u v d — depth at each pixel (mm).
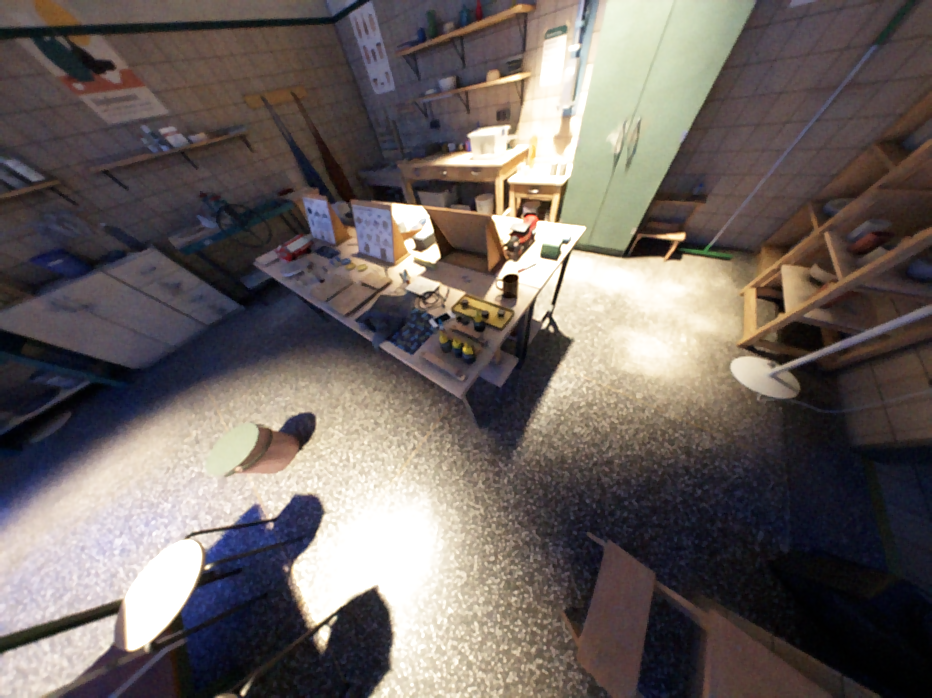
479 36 2001
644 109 1461
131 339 2164
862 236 1146
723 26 1123
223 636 1002
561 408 1402
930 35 1092
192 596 1109
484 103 2349
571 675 798
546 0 1656
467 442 1363
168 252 2358
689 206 2027
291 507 1292
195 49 2009
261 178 2679
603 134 1658
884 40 1152
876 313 1223
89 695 814
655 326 1676
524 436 1333
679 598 668
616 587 761
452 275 1163
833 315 1180
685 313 1707
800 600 808
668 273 2011
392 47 2458
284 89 2520
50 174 1747
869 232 1126
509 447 1308
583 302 1953
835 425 1128
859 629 740
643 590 747
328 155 3070
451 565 1029
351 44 2684
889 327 885
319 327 2337
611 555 810
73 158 1790
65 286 1796
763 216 1819
